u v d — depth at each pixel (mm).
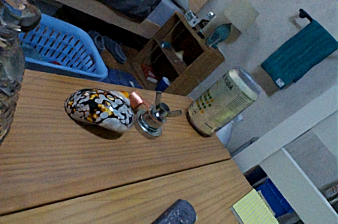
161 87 2176
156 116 357
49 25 1397
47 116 268
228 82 441
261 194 1607
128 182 287
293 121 481
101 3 1780
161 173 334
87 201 237
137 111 369
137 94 367
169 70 2477
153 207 287
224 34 2046
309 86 1878
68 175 240
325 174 1793
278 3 2026
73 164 252
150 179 314
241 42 2161
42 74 302
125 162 302
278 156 490
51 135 256
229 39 2218
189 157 405
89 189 246
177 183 343
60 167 240
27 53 1244
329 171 1782
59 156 247
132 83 2058
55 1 1678
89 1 1722
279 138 488
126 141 327
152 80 2283
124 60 2130
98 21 2375
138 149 333
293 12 1965
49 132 257
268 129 2007
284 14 1997
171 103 484
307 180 469
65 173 239
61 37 1482
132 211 264
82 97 281
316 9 1885
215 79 2257
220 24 2270
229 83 439
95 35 2018
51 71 1180
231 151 2149
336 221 448
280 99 1975
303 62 1790
